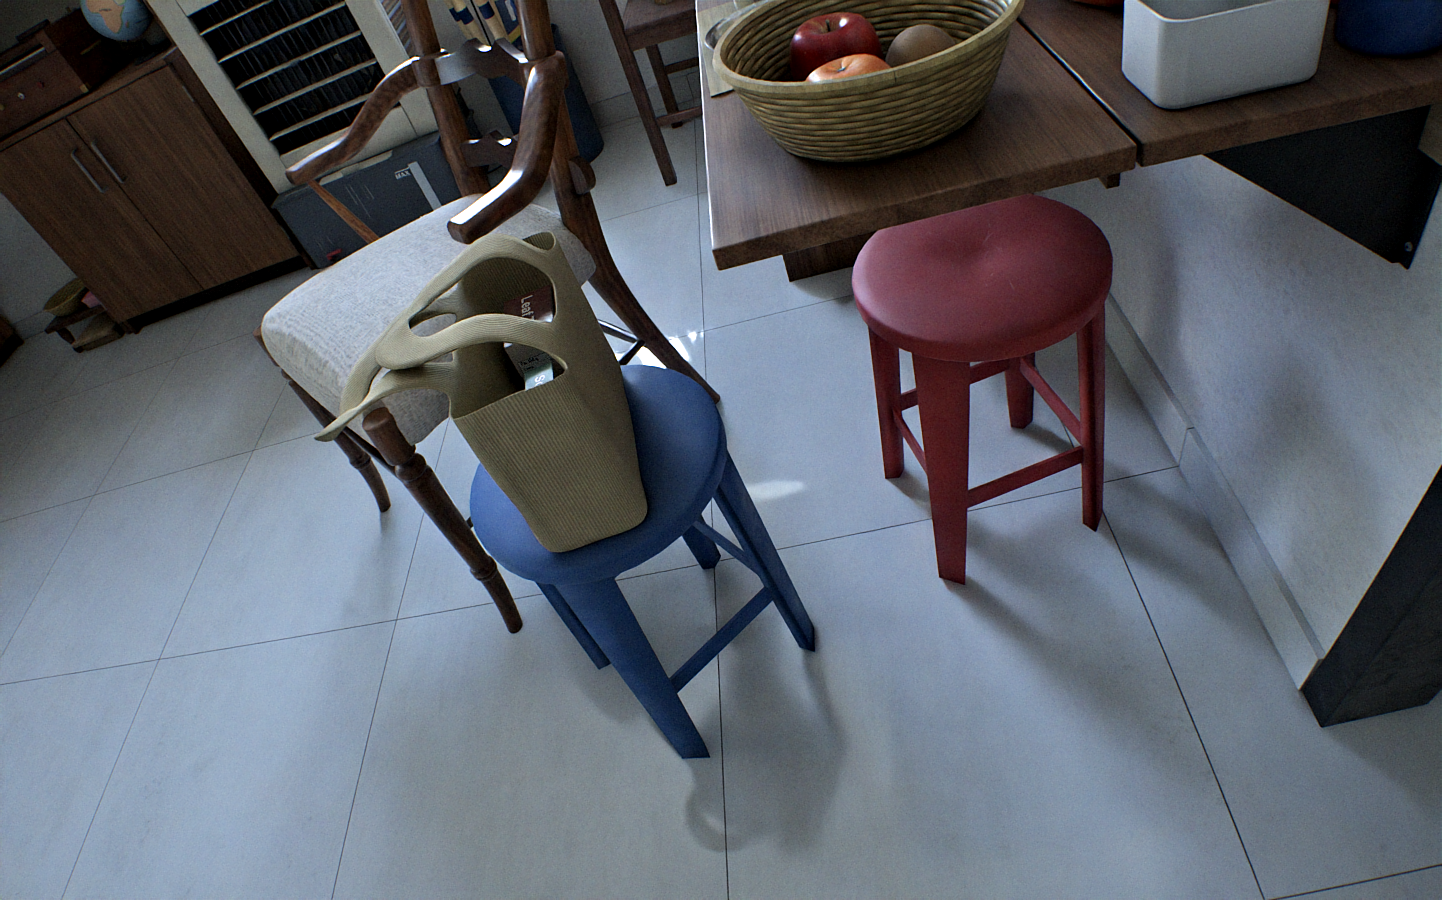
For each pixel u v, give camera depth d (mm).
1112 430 1226
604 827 1042
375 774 1198
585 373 731
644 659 902
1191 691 930
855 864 920
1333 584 791
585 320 835
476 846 1072
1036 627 1052
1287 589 892
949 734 992
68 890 1200
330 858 1119
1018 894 844
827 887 912
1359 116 443
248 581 1601
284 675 1393
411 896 1046
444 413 1072
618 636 873
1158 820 848
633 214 2144
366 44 2076
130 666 1534
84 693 1521
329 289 1202
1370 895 728
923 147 520
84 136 2161
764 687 1115
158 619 1608
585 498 737
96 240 2422
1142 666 971
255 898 1104
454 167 1366
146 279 2544
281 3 1944
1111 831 857
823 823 965
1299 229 724
